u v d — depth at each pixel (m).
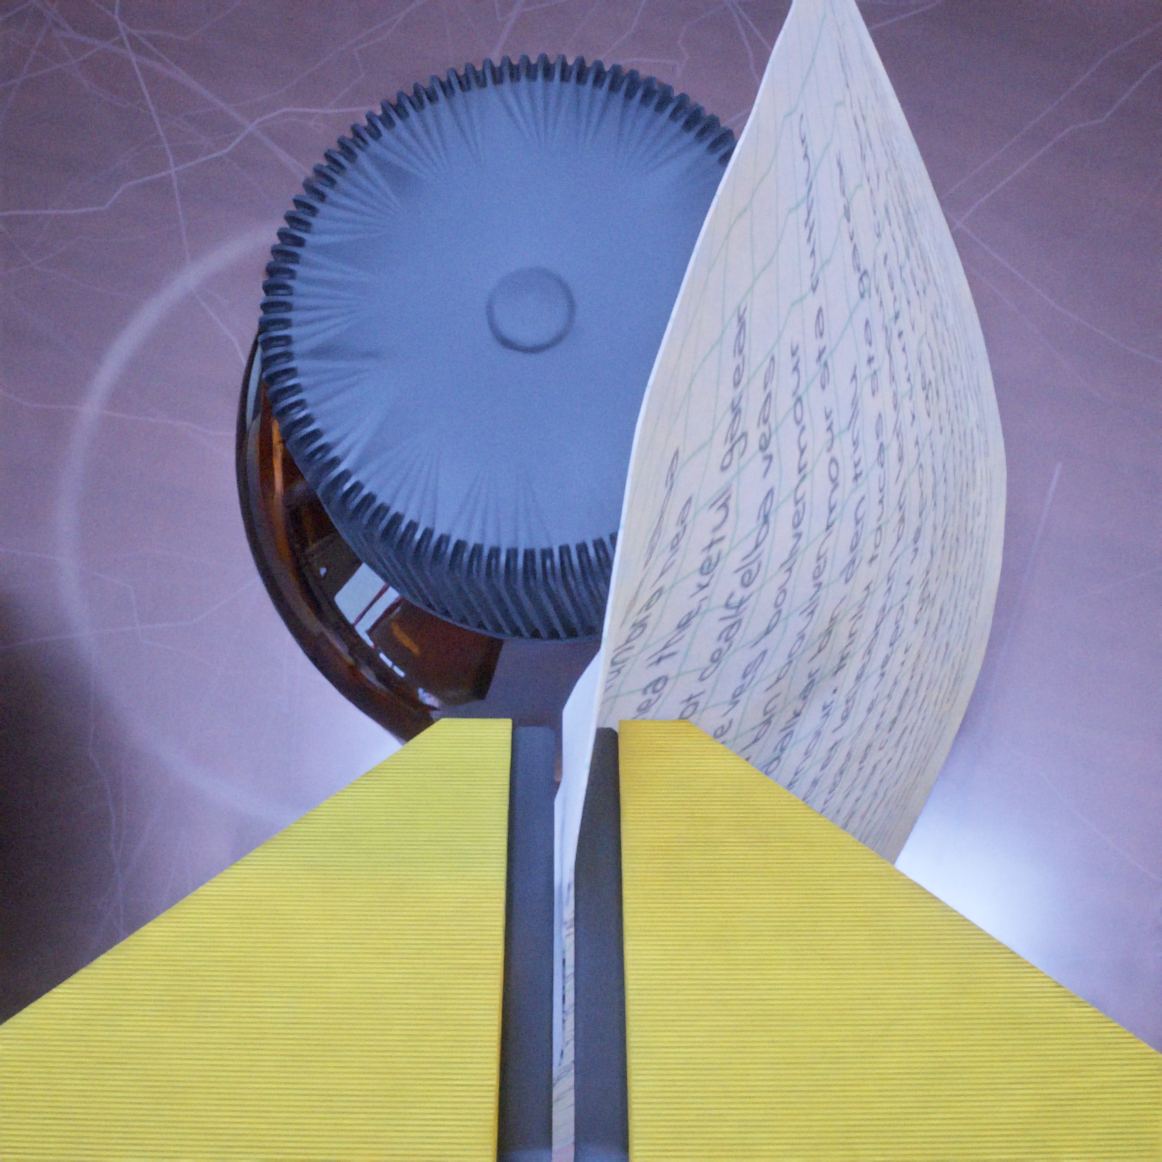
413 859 0.122
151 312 0.293
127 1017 0.109
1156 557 0.280
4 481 0.291
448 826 0.125
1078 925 0.275
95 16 0.299
